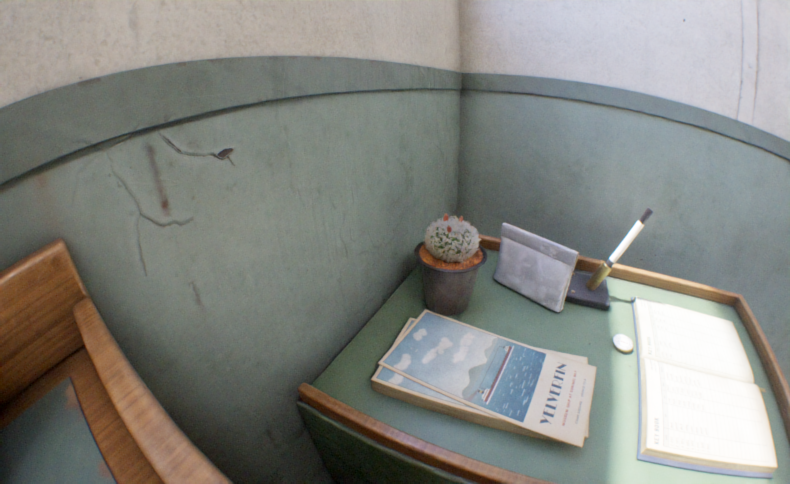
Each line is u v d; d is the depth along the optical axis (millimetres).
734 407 168
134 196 128
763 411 143
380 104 316
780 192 261
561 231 554
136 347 139
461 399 256
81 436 61
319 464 353
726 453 133
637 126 399
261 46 173
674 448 165
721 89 280
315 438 308
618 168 448
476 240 349
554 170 514
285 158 221
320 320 302
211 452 194
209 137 161
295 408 289
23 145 67
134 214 130
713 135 321
